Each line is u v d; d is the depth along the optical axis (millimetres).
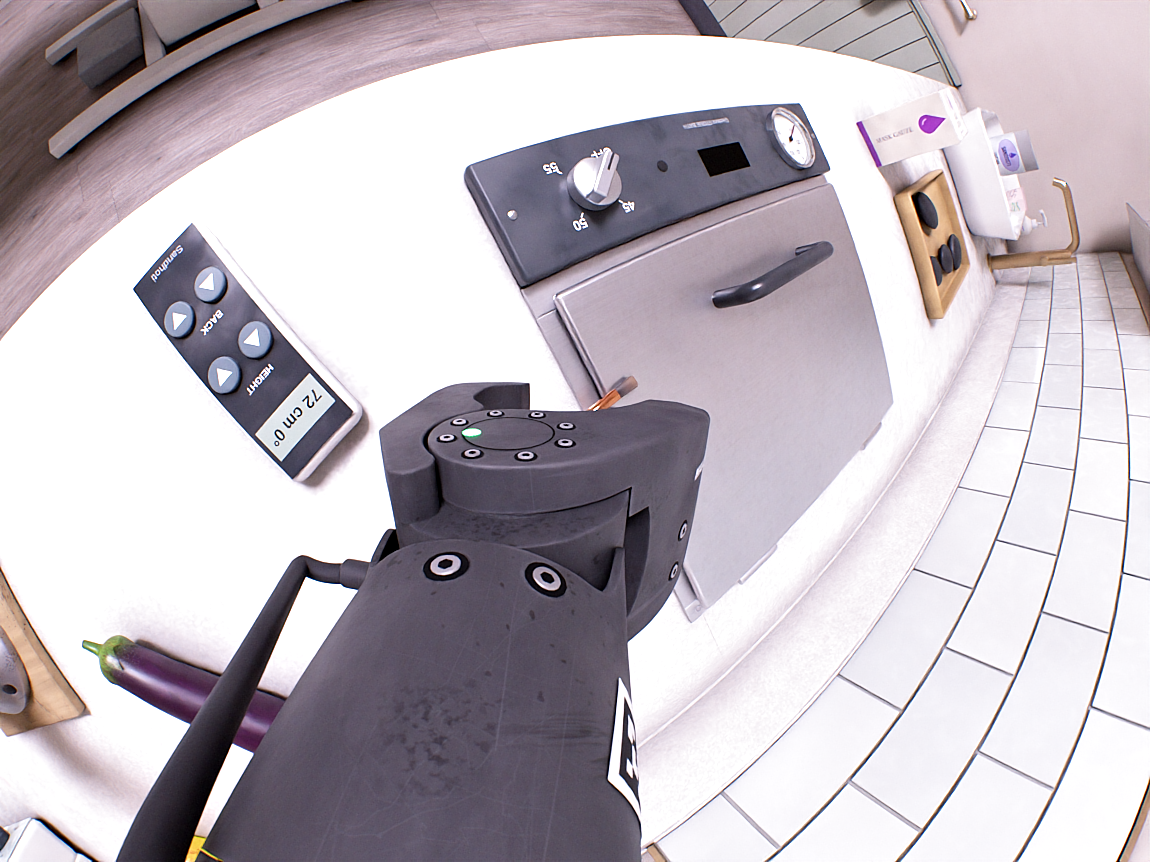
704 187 275
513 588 66
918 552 358
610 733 52
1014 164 501
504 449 96
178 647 168
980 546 313
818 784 224
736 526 319
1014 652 205
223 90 646
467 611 58
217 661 180
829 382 355
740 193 290
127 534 152
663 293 267
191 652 172
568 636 62
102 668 113
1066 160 510
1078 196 532
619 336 257
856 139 392
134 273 142
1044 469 317
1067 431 324
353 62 795
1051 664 170
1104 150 384
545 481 91
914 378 480
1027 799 106
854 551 414
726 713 325
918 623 296
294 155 176
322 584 211
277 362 174
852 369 372
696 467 141
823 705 286
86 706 123
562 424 114
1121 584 158
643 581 130
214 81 624
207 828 161
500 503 90
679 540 144
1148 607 121
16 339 100
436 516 91
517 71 222
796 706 294
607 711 55
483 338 239
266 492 194
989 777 142
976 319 635
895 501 438
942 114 290
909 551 365
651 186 256
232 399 165
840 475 407
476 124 218
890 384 415
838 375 361
